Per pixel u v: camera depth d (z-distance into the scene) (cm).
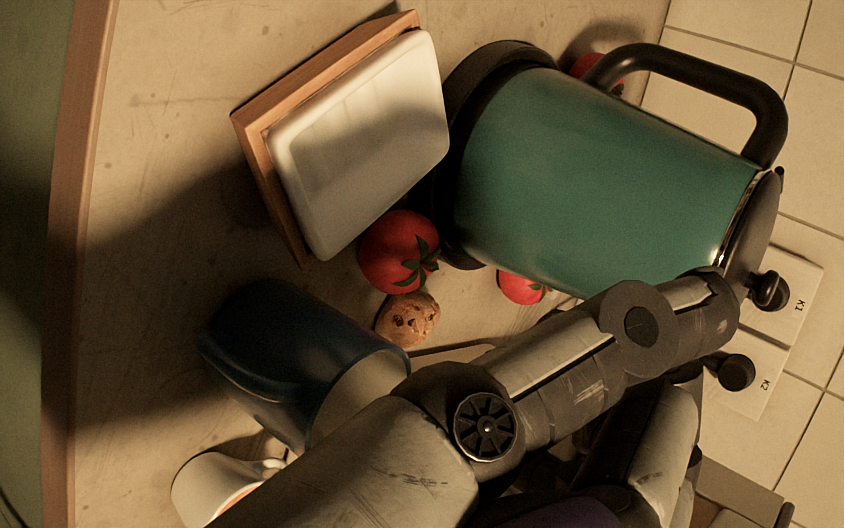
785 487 67.2
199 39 31.4
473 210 46.6
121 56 28.7
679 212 39.0
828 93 61.4
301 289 41.1
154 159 32.2
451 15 44.6
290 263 42.4
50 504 37.5
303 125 32.0
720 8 67.4
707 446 72.8
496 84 46.6
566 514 14.9
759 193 37.9
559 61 57.7
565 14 55.5
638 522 15.4
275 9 34.0
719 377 65.7
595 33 60.8
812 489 65.2
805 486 65.7
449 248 52.6
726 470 52.3
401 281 45.0
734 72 46.2
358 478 14.5
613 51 51.4
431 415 16.1
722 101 68.6
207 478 40.2
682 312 19.9
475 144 45.6
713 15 67.9
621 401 21.2
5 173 44.1
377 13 39.6
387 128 40.9
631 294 19.3
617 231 40.9
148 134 31.4
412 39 35.6
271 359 36.0
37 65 39.3
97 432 35.5
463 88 45.8
